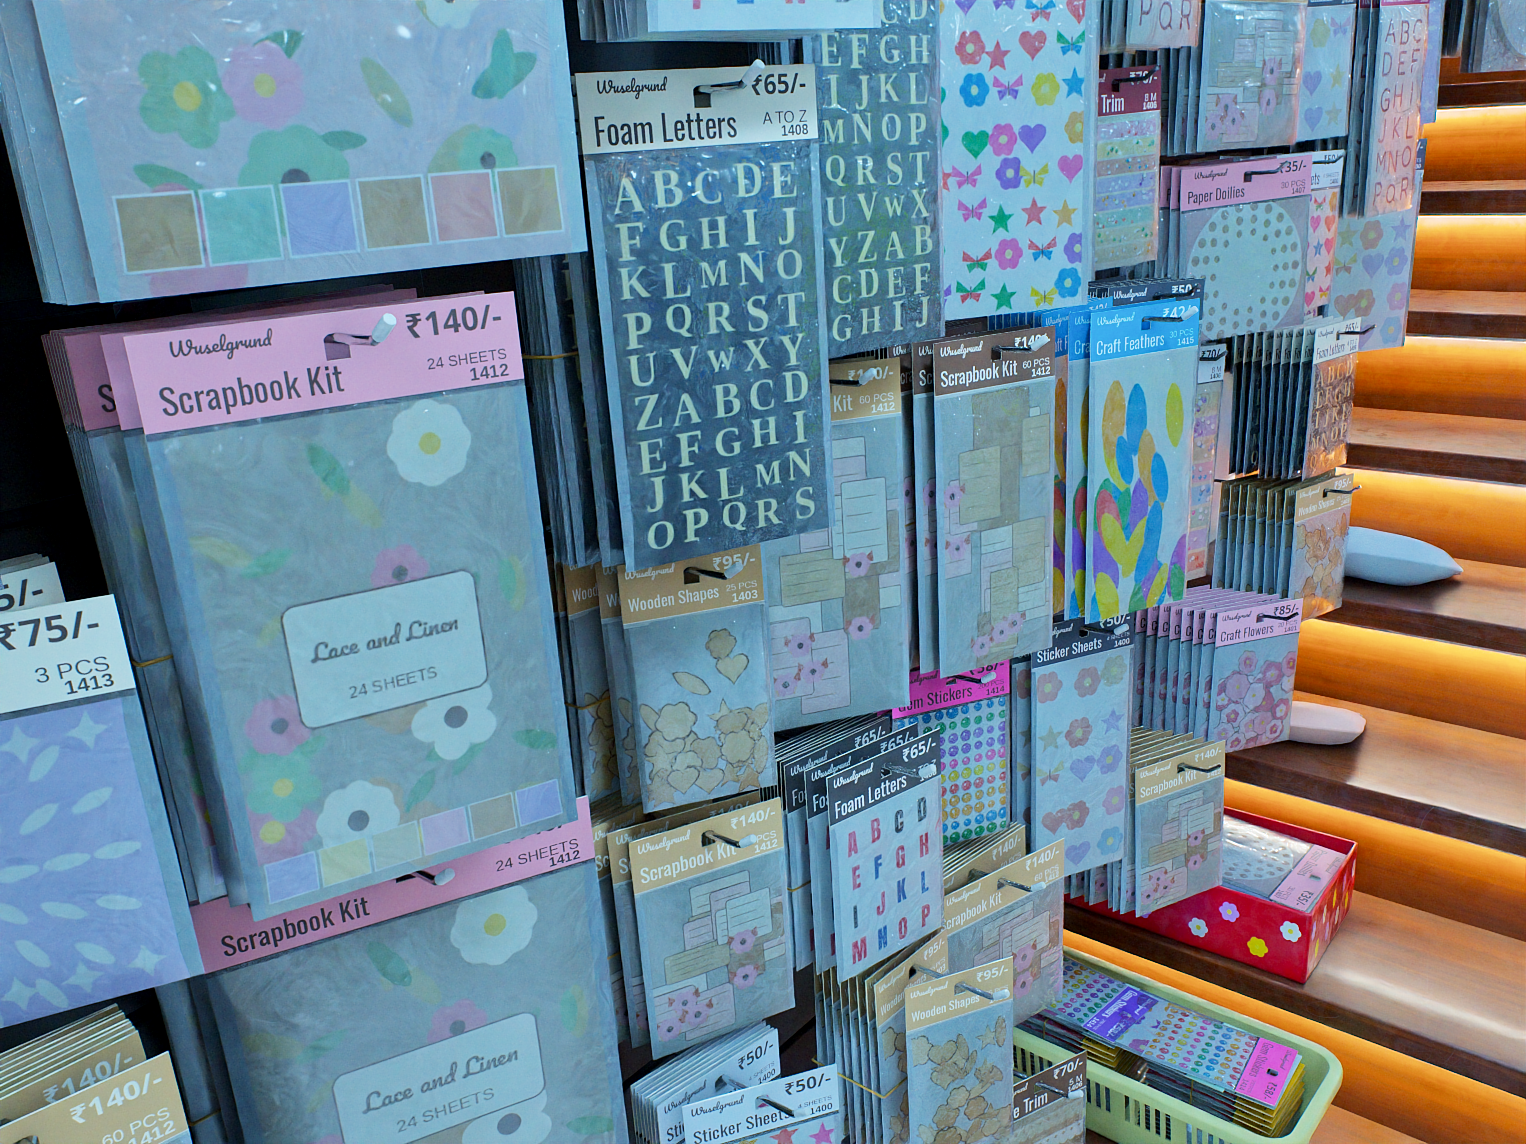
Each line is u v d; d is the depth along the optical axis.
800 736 1.047
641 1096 0.948
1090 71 0.991
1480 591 1.754
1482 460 1.795
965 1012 1.074
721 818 0.932
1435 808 1.546
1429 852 1.596
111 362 0.554
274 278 0.563
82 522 0.672
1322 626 1.819
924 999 1.054
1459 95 2.238
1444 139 2.298
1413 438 1.902
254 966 0.697
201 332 0.550
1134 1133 1.474
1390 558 1.757
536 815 0.689
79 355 0.563
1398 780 1.610
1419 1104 1.470
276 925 0.697
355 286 0.771
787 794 1.002
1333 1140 1.489
